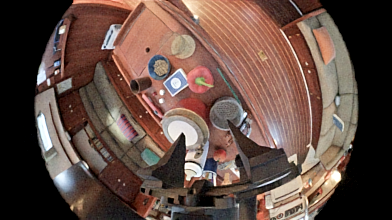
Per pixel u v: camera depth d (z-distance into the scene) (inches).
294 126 37.12
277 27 23.15
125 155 45.18
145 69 15.08
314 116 27.55
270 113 39.42
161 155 47.59
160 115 17.15
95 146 33.03
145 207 24.00
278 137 42.51
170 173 3.77
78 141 27.76
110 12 17.58
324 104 15.83
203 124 11.82
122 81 47.61
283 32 22.95
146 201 27.15
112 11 17.97
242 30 29.35
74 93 29.17
